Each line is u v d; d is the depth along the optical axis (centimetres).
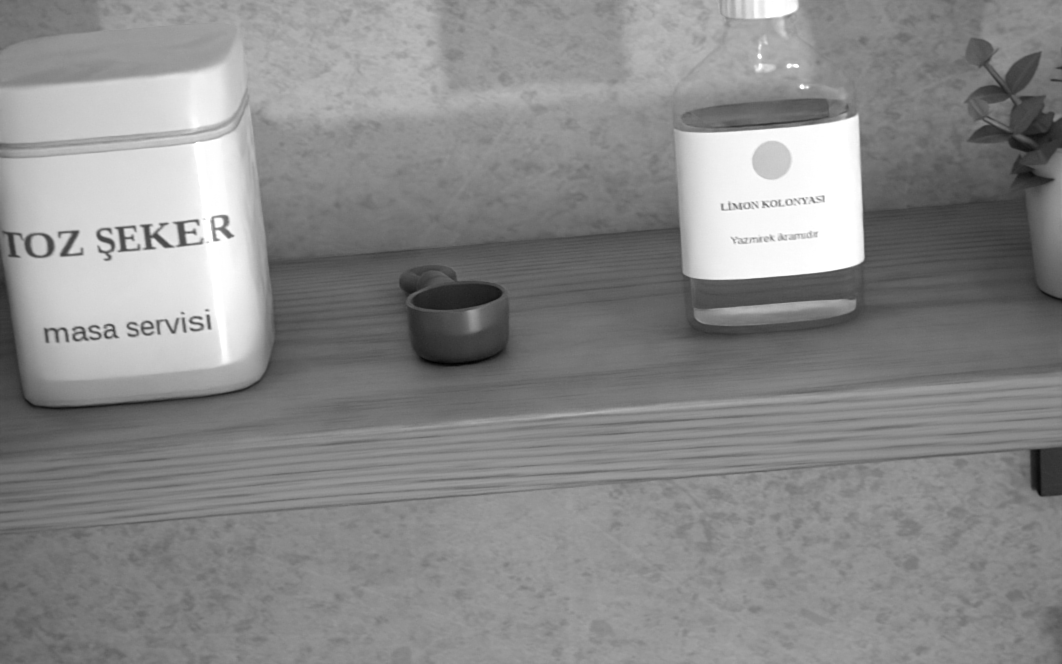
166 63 98.9
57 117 96.9
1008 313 102.5
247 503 96.8
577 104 116.7
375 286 113.2
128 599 124.1
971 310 103.2
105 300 99.3
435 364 102.3
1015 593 124.8
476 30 115.5
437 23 115.4
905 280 107.7
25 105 96.8
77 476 96.4
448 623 124.8
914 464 122.5
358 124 116.8
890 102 116.9
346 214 118.1
